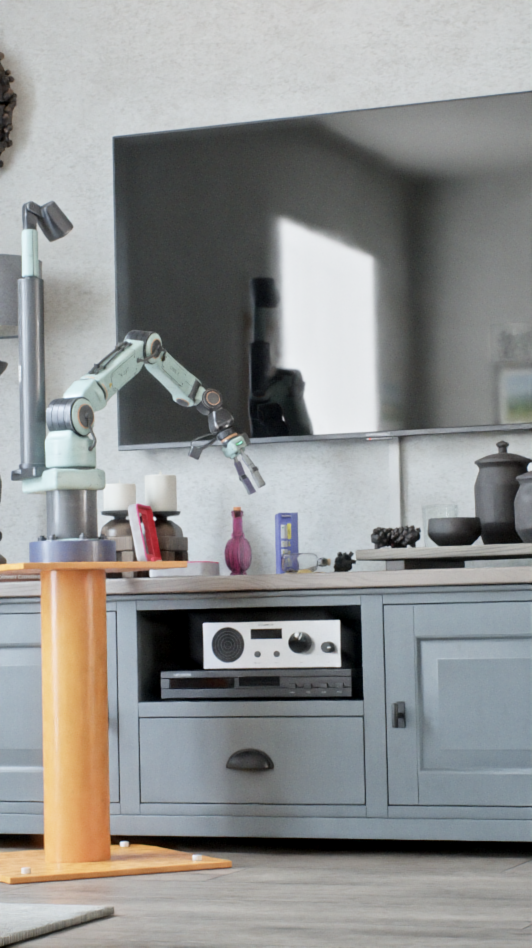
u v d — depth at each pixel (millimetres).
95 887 4116
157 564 4420
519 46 4985
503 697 4465
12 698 4859
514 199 4906
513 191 4908
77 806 4431
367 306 5017
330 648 4622
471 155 4947
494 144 4929
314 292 5064
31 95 5421
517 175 4906
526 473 4590
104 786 4467
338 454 5091
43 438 4596
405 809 4525
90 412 4513
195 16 5274
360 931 3461
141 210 5230
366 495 5062
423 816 4511
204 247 5168
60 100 5391
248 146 5140
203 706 4695
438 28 5055
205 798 4683
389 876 4187
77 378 5339
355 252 5033
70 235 5364
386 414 4988
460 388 4929
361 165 5039
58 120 5391
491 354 4908
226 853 4665
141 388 5208
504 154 4919
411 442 5030
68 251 5364
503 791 4454
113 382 4625
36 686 4839
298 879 4170
